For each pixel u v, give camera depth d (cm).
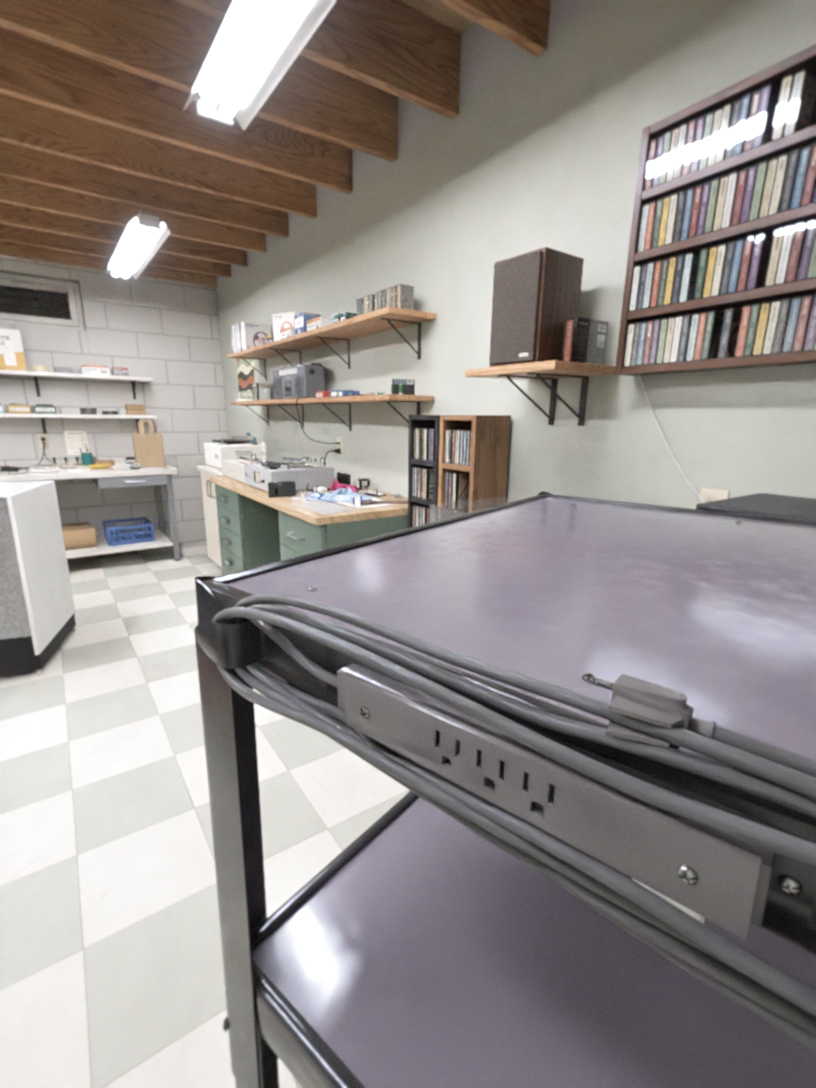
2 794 166.8
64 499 426.9
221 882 47.7
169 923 125.1
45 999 109.9
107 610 318.9
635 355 139.4
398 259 233.3
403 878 59.9
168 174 247.5
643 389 145.4
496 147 179.5
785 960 52.0
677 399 139.5
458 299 204.5
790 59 105.5
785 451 121.0
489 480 188.1
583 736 21.6
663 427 143.6
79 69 192.5
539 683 23.1
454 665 26.1
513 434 189.5
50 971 115.1
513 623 34.9
